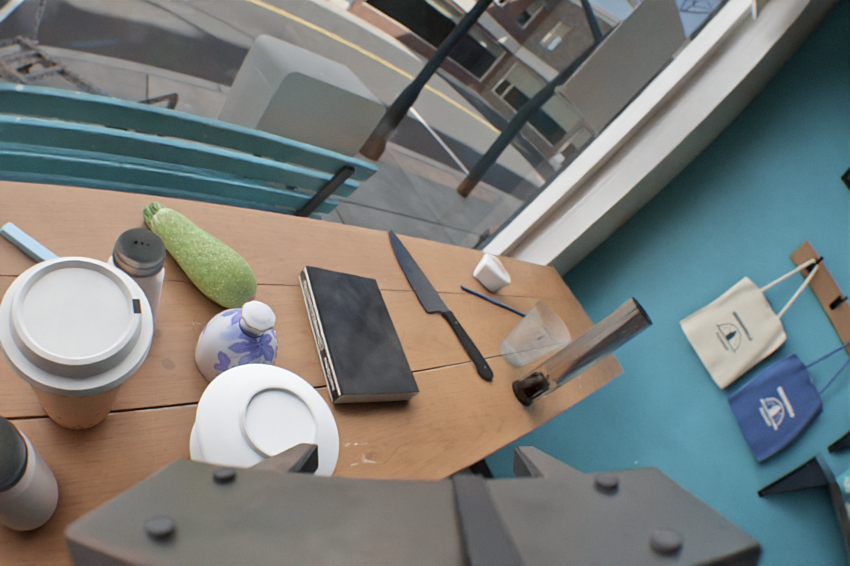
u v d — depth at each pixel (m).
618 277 1.307
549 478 0.085
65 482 0.213
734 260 0.991
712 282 1.052
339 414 0.402
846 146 0.623
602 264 1.353
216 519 0.067
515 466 0.163
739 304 0.945
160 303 0.355
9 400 0.217
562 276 1.475
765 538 0.798
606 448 1.312
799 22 0.558
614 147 1.053
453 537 0.063
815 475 0.650
